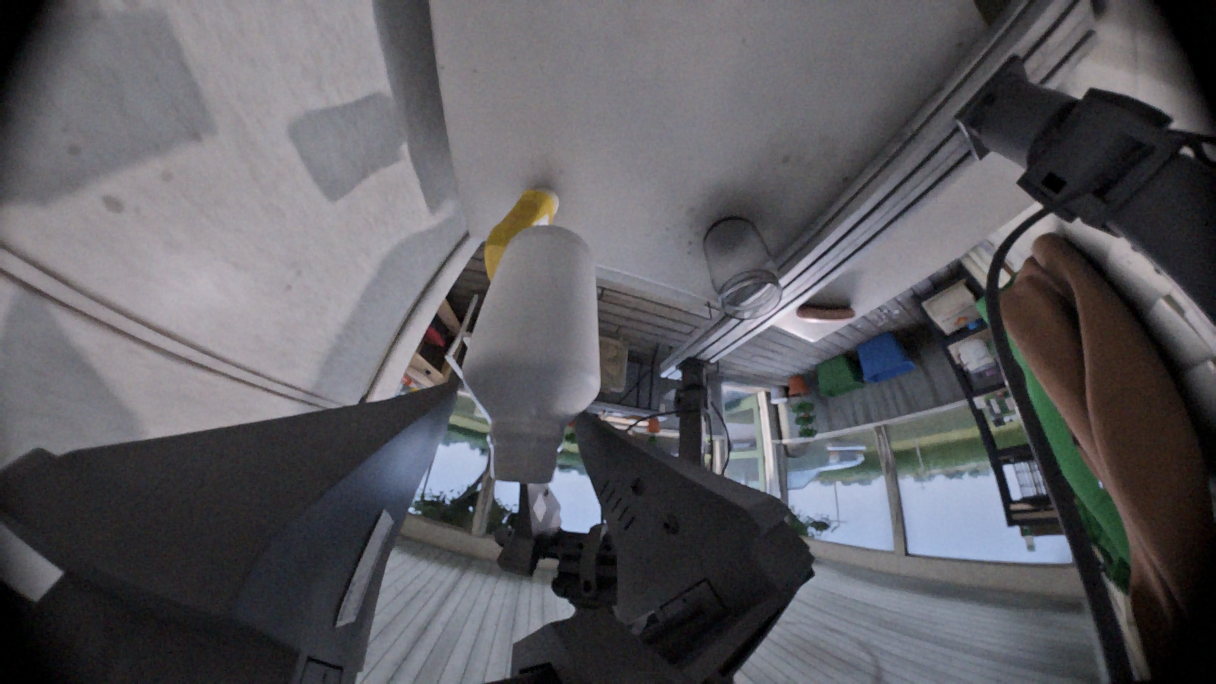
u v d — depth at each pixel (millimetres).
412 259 306
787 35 84
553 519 147
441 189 315
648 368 2664
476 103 166
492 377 70
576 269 105
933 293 836
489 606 894
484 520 1601
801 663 458
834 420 1960
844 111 114
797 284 275
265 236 94
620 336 2178
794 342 1804
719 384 2807
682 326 1886
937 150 81
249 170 64
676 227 284
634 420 1858
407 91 164
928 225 156
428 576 975
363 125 140
